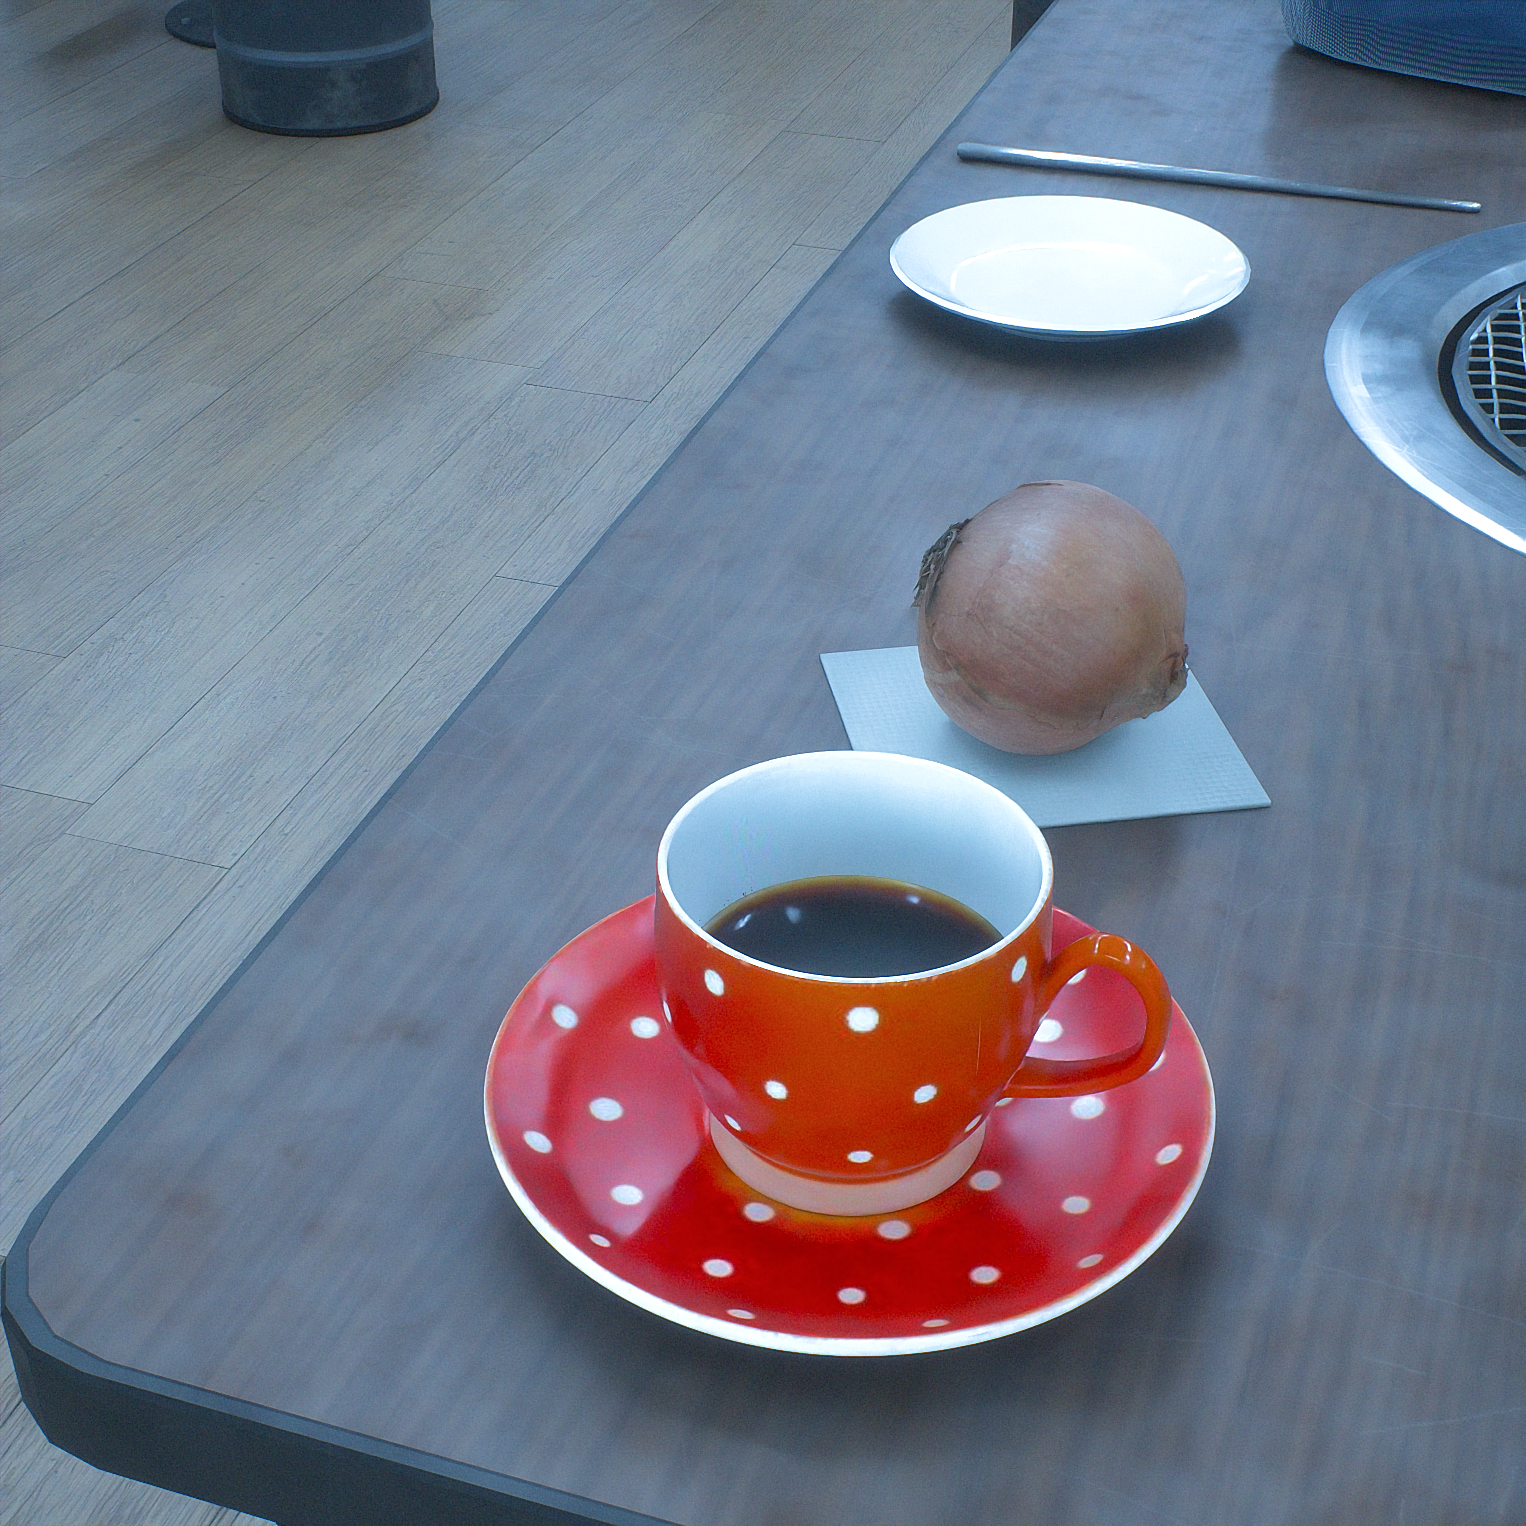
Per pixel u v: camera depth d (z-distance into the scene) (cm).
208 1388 45.1
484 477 237.8
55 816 187.0
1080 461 79.1
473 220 299.5
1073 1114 50.0
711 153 321.1
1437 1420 44.5
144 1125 51.4
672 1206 47.7
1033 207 95.4
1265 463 79.0
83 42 364.5
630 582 72.0
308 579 219.8
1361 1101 52.1
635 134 327.8
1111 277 91.3
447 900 58.3
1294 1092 52.3
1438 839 60.5
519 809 61.6
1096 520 60.0
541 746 64.2
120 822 186.3
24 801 188.8
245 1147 50.8
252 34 320.5
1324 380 84.6
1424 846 60.3
